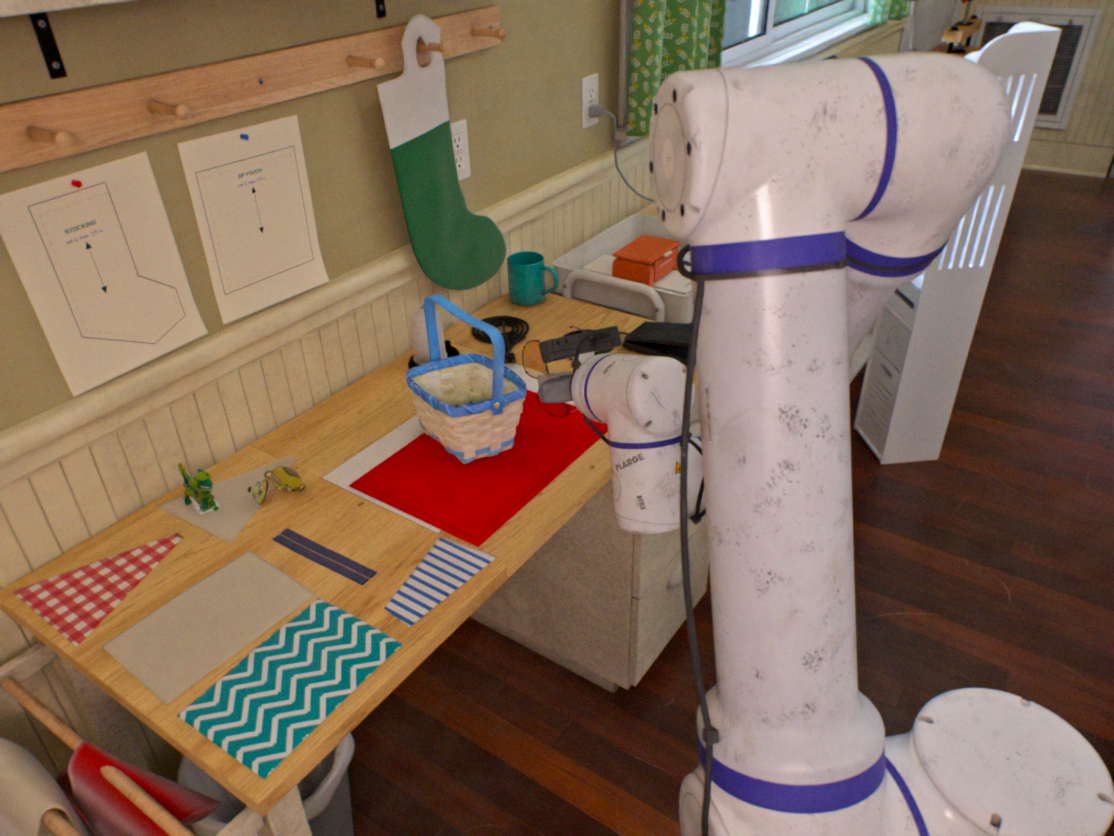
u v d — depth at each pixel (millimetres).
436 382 1428
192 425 1353
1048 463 2560
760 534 654
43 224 1079
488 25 1614
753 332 621
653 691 1895
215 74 1189
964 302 2299
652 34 1935
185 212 1234
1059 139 4804
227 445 1422
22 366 1110
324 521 1255
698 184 590
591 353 1235
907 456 2574
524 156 1859
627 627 1737
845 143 594
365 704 981
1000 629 2019
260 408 1456
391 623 1079
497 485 1311
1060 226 4165
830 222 611
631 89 2010
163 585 1152
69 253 1115
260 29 1247
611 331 1248
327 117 1391
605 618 1766
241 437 1441
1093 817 700
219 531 1243
